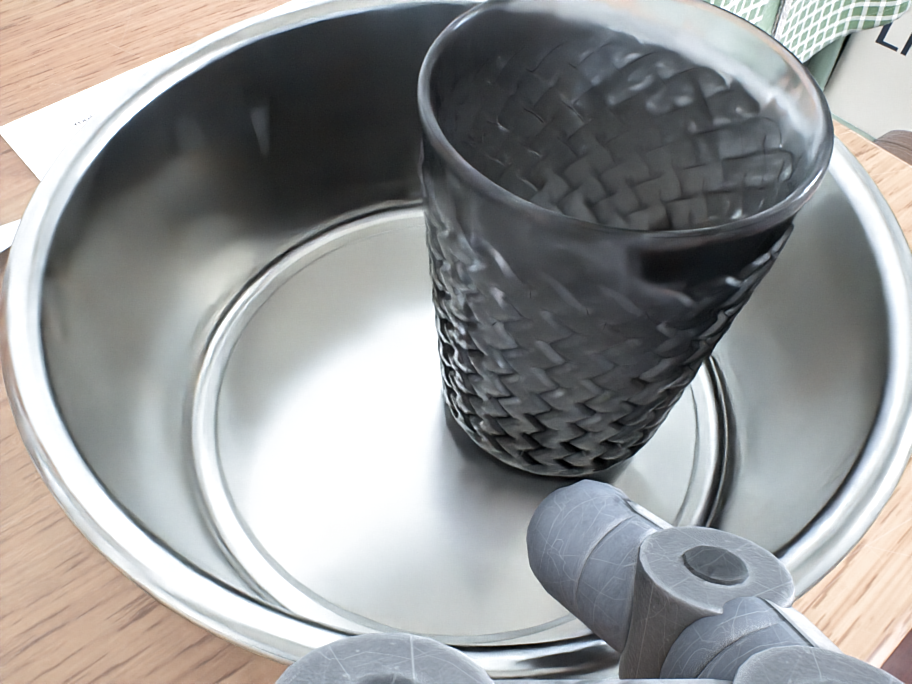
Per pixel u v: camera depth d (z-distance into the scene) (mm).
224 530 205
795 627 81
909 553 210
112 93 317
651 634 89
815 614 199
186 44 341
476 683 56
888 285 165
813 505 141
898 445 139
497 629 191
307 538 203
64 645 189
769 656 62
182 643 190
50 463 131
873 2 814
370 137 253
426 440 222
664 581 88
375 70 237
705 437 226
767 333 212
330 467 216
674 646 85
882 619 199
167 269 215
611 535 100
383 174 264
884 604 202
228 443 219
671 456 221
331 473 214
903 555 210
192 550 156
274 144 235
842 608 201
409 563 200
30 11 353
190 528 181
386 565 199
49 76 324
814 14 792
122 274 194
